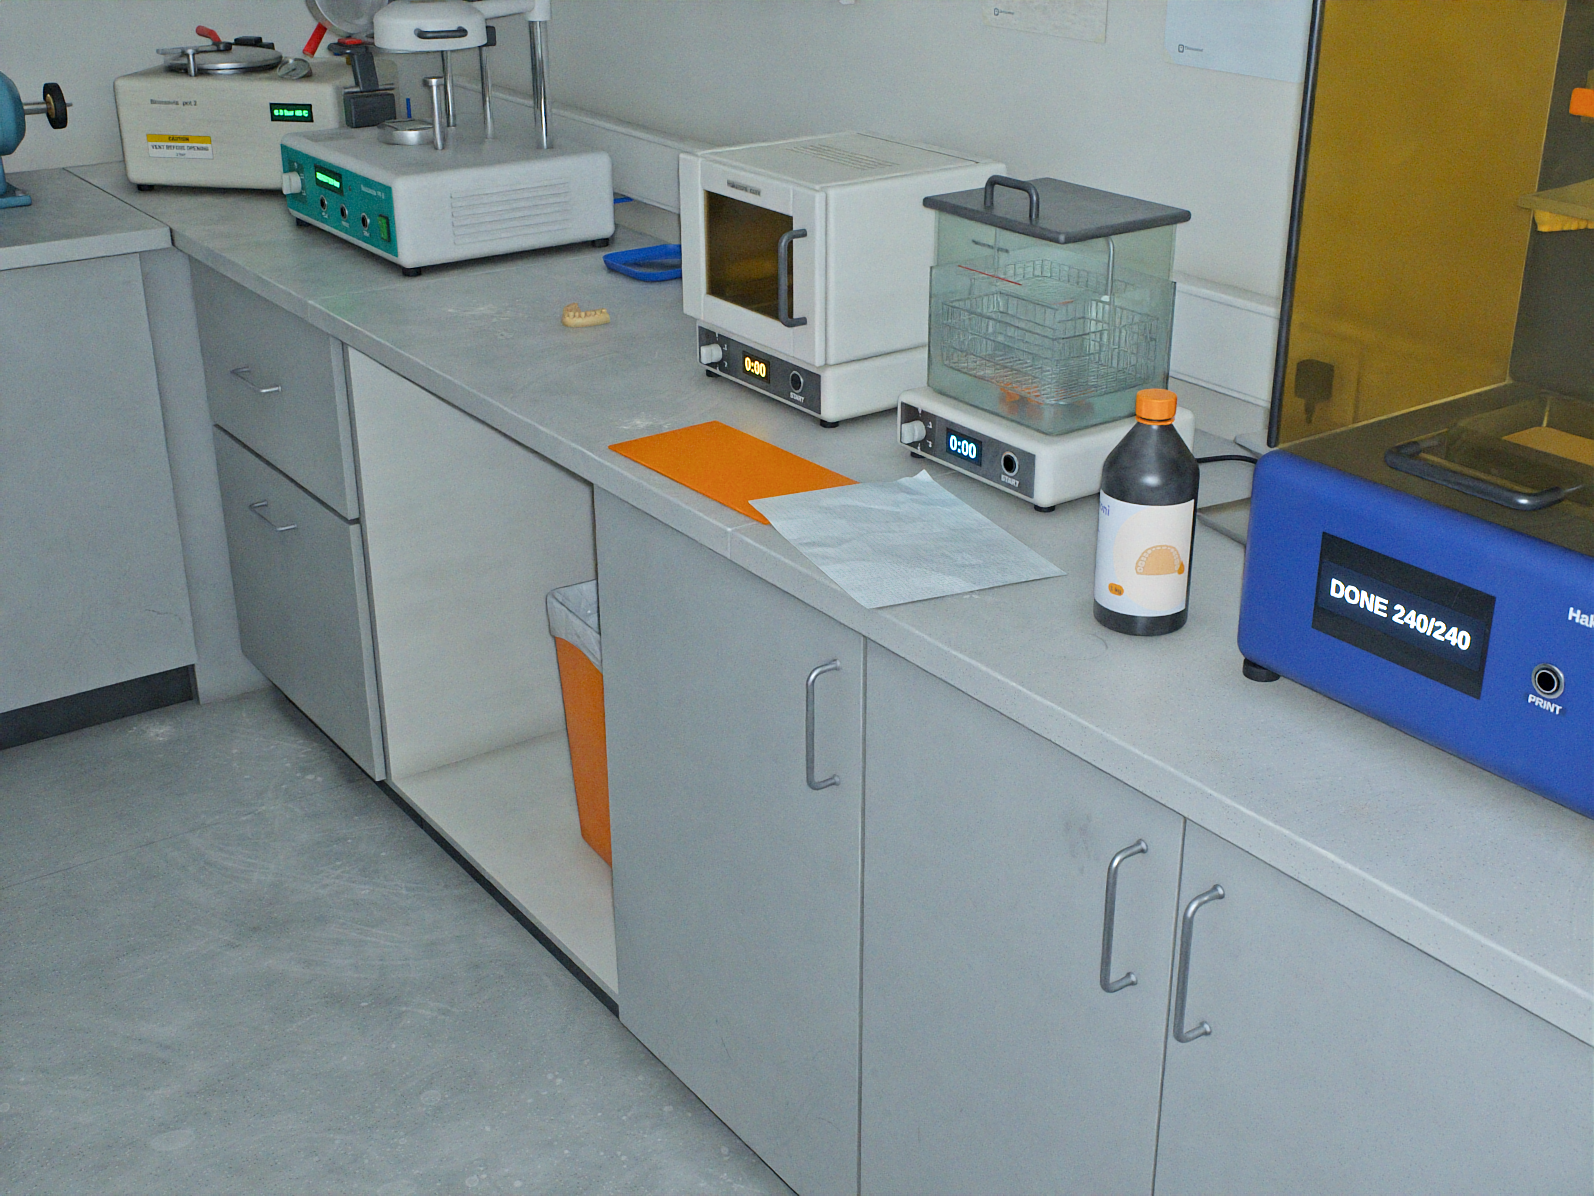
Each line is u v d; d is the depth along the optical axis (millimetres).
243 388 3140
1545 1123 1276
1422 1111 1364
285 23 3802
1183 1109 1583
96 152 3673
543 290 2798
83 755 3382
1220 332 2096
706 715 2100
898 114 2533
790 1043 2119
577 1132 2448
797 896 2029
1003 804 1688
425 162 2910
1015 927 1717
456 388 2393
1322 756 1484
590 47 3148
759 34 2749
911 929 1860
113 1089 2534
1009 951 1733
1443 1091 1343
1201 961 1520
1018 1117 1785
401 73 3770
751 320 2250
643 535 2122
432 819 2946
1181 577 1670
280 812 3196
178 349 3317
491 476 2979
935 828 1784
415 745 3060
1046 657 1648
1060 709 1560
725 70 2841
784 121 2749
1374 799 1422
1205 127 2102
